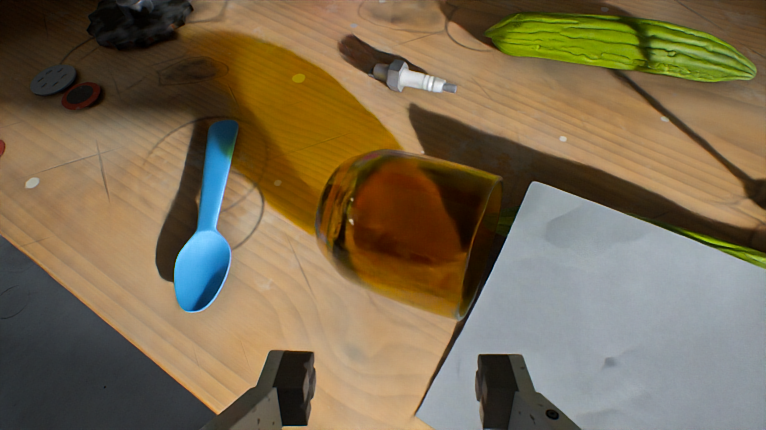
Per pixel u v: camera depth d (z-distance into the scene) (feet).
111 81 1.259
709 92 1.082
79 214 1.023
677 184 0.954
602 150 1.015
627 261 0.754
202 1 1.432
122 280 0.927
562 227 0.793
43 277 4.314
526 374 0.453
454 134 1.070
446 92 1.145
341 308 0.862
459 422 0.738
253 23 1.354
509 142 1.046
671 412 0.691
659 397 0.702
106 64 1.300
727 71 1.031
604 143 1.025
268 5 1.397
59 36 1.386
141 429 3.534
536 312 0.799
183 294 0.864
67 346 3.934
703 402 0.684
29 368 3.856
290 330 0.846
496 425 0.459
